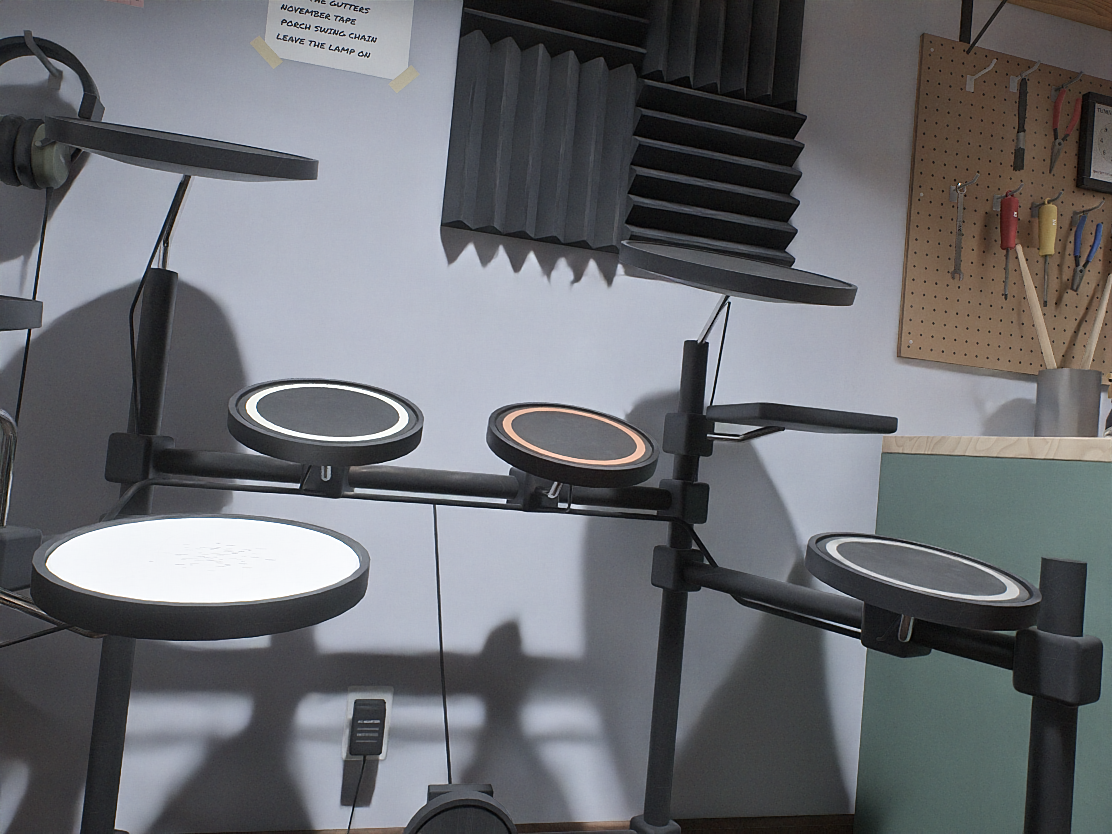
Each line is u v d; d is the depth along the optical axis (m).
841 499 1.407
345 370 1.197
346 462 0.764
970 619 0.644
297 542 0.626
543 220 1.249
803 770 1.377
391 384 1.214
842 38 1.426
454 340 1.239
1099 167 1.537
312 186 1.190
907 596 0.656
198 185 1.150
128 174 1.127
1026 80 1.479
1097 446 0.997
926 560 0.772
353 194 1.205
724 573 1.055
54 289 1.101
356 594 0.557
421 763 1.213
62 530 1.097
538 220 1.258
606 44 1.259
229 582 0.518
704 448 1.131
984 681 1.133
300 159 0.875
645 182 1.283
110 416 1.115
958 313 1.463
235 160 0.803
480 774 1.236
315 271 1.189
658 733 1.118
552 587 1.271
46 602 0.480
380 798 1.197
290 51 1.185
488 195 1.216
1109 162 1.544
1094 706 0.965
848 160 1.424
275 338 1.173
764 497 1.369
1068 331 1.526
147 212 1.132
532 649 1.261
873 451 1.425
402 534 1.213
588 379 1.293
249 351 1.163
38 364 1.094
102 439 1.112
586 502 1.100
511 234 1.248
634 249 0.968
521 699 1.254
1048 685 0.712
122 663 0.946
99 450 1.111
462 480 1.053
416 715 1.213
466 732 1.232
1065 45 1.553
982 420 1.486
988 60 1.491
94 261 1.114
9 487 0.770
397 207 1.221
